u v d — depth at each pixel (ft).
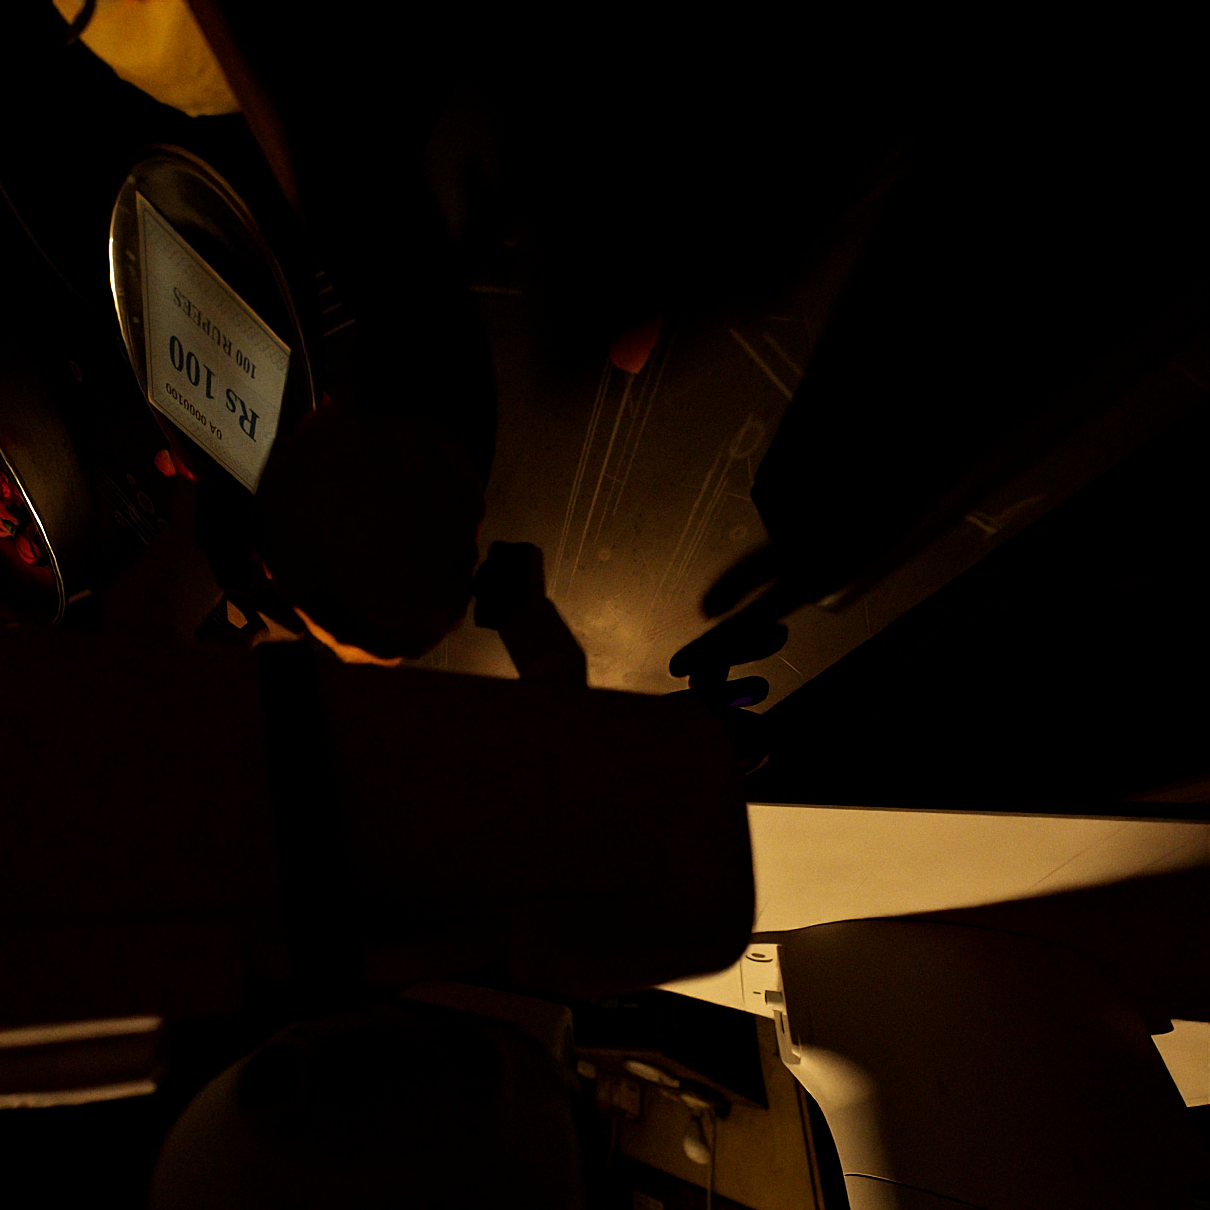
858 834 0.673
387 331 0.516
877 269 0.359
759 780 1.469
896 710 1.149
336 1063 0.319
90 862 0.216
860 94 0.310
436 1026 0.334
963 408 0.238
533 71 0.295
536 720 0.288
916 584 0.498
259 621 0.925
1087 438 0.380
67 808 0.209
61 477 0.715
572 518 0.588
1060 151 0.260
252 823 0.232
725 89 0.328
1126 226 0.195
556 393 0.497
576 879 0.291
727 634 0.621
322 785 0.221
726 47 0.316
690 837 0.309
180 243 0.474
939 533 0.255
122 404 0.728
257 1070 0.291
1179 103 0.199
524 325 0.466
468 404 0.538
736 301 0.399
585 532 0.594
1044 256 0.232
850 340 0.390
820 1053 0.789
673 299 0.413
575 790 0.290
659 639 0.665
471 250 0.441
